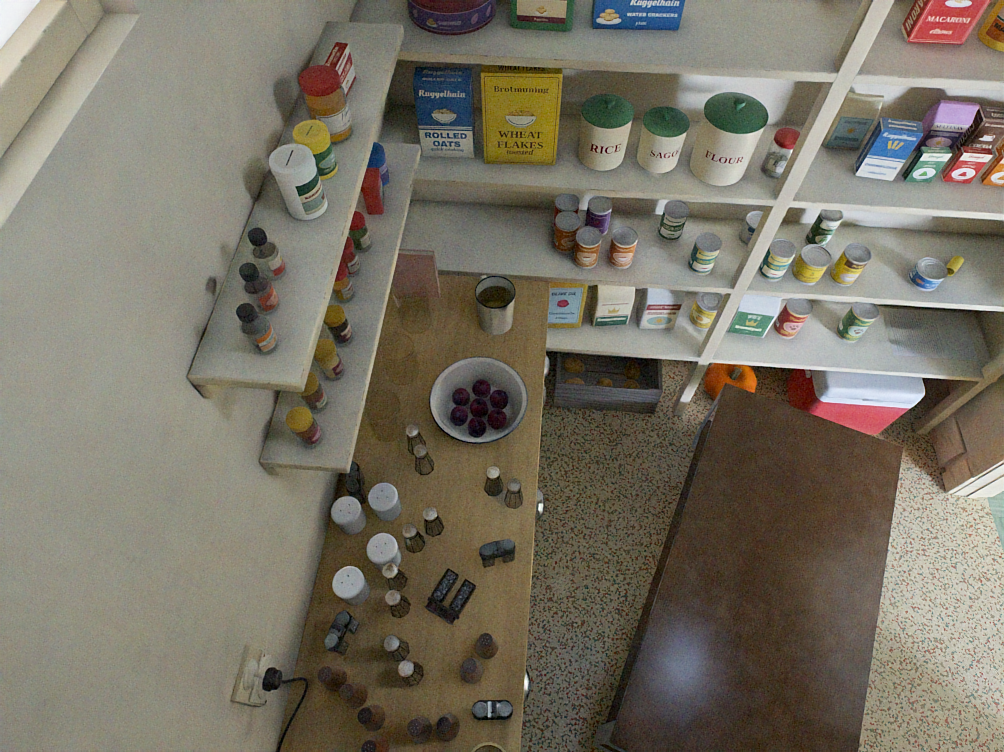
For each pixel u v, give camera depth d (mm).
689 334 2375
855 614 1879
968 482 2426
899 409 2457
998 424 2305
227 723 1099
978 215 1648
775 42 1410
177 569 904
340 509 1505
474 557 1532
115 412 745
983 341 2358
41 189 613
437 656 1421
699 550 1974
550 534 2449
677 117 1630
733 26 1441
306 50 1231
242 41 980
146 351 795
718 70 1370
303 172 958
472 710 1282
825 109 1427
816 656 1821
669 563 1954
